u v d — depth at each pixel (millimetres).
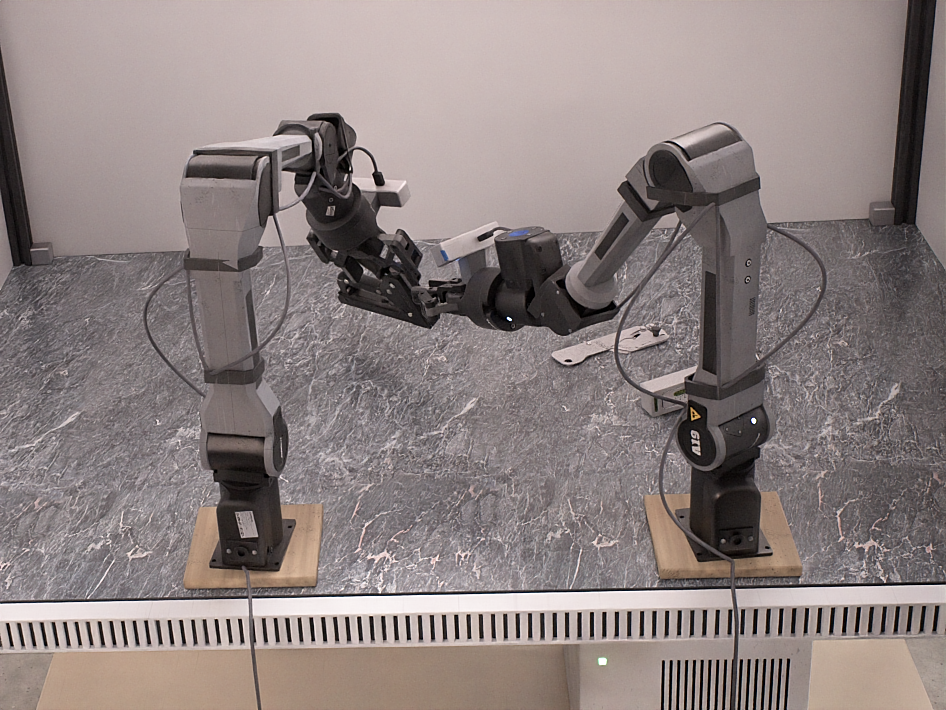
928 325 2141
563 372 2120
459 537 1814
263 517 1747
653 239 2452
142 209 2550
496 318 1930
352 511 1879
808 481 1848
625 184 1665
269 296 2401
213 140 2487
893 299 2213
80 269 2549
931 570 1684
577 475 1902
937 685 2768
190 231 1647
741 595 1681
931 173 2321
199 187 1644
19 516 1936
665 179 1601
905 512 1778
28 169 2537
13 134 2502
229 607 1744
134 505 1934
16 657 3070
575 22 2354
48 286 2504
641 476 1888
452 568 1764
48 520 1922
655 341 2162
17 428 2123
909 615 1657
